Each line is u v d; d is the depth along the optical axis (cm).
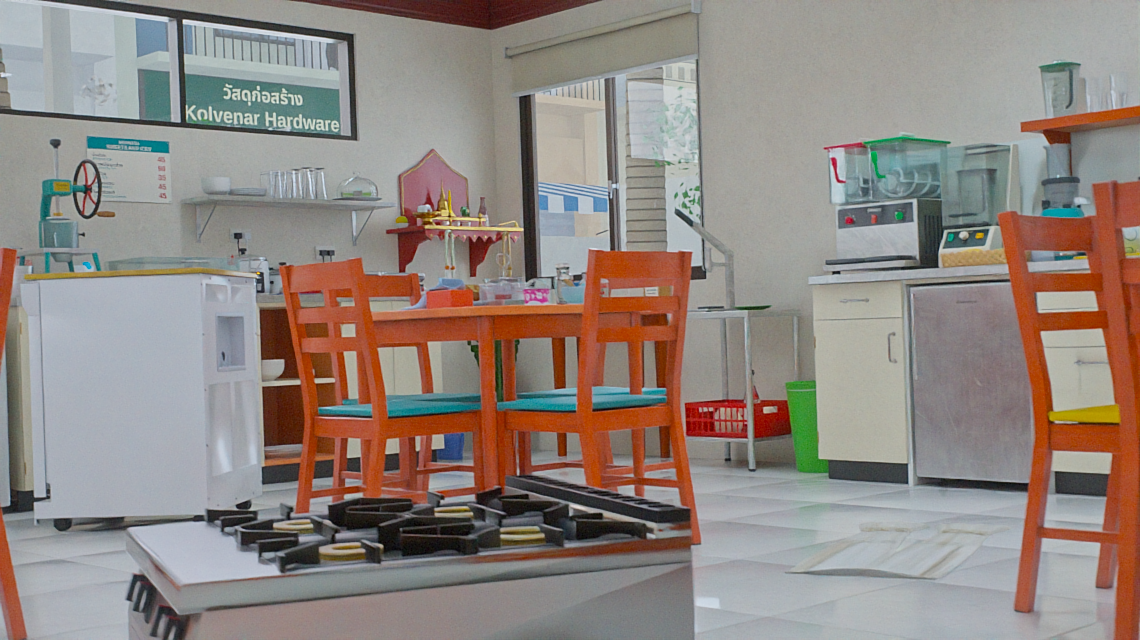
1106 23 590.7
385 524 276.0
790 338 709.5
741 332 731.7
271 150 762.6
